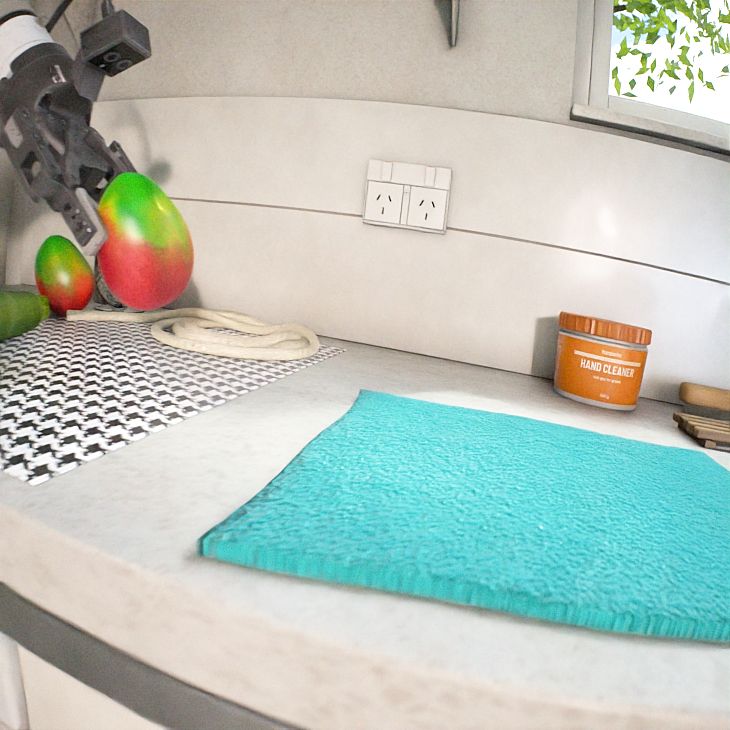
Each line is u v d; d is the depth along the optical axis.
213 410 0.347
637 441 0.405
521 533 0.223
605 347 0.545
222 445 0.288
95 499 0.201
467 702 0.141
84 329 0.546
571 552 0.209
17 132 0.302
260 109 0.745
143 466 0.242
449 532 0.214
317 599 0.167
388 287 0.731
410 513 0.227
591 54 0.684
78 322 0.582
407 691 0.144
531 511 0.248
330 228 0.741
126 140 0.804
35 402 0.293
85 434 0.262
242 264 0.778
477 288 0.704
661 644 0.158
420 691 0.143
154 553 0.174
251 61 0.750
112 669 0.180
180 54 0.776
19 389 0.311
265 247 0.766
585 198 0.657
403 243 0.720
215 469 0.255
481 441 0.354
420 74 0.697
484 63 0.675
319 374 0.509
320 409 0.391
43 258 0.573
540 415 0.478
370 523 0.212
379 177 0.708
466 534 0.214
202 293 0.799
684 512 0.267
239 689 0.158
